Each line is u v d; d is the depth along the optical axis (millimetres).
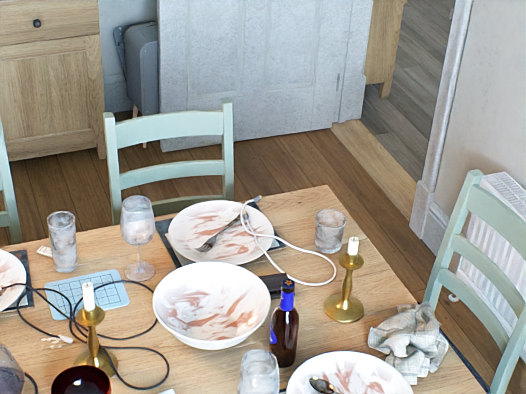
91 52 3484
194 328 1923
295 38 3772
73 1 3329
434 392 1819
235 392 1791
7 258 2061
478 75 2930
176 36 3561
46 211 3492
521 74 2708
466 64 2986
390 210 3623
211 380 1814
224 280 1980
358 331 1958
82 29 3411
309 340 1927
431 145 3286
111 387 1706
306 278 2098
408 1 5487
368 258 2173
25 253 2110
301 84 3932
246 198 3639
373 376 1828
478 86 2942
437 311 3129
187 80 3703
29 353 1847
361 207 3630
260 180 3753
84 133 3691
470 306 2300
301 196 2378
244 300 1956
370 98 4409
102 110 3660
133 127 2394
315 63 3881
